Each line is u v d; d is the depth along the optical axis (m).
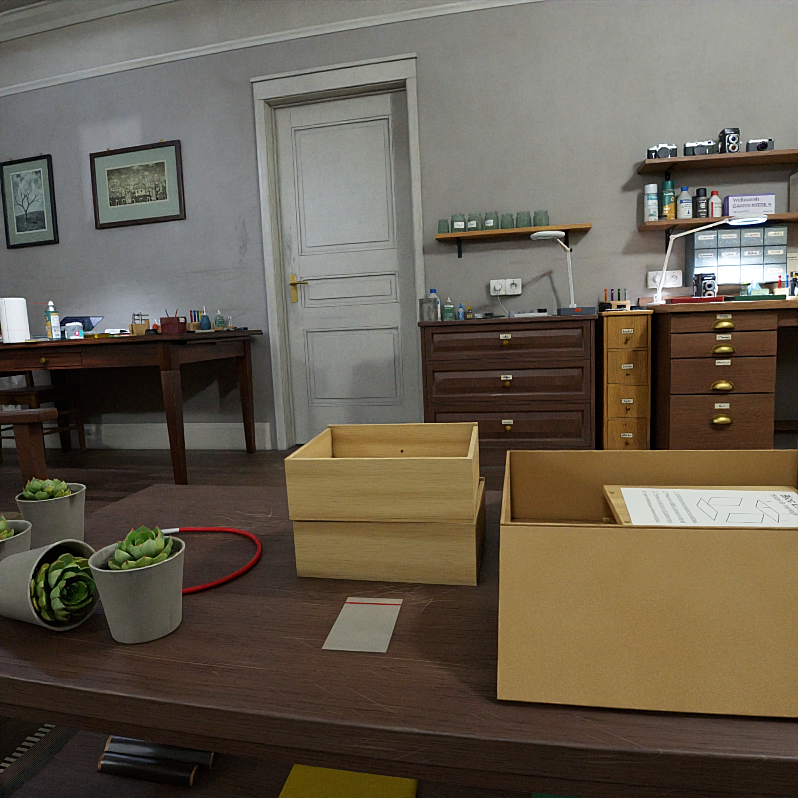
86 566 0.591
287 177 3.415
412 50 3.063
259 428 3.540
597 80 2.891
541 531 0.507
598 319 2.856
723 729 0.381
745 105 2.761
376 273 3.383
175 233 3.502
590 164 2.955
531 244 3.072
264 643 0.526
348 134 3.310
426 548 0.630
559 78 2.928
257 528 0.839
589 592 0.465
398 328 3.400
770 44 2.697
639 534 0.489
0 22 3.484
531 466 0.804
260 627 0.555
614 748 0.373
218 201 3.414
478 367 2.839
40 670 0.489
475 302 3.177
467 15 2.979
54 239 3.665
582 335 2.719
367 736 0.411
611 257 2.995
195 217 3.460
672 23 2.778
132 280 3.608
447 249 3.170
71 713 0.469
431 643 0.514
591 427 2.762
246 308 3.468
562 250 3.043
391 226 3.338
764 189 2.795
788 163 2.755
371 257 3.374
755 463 0.741
